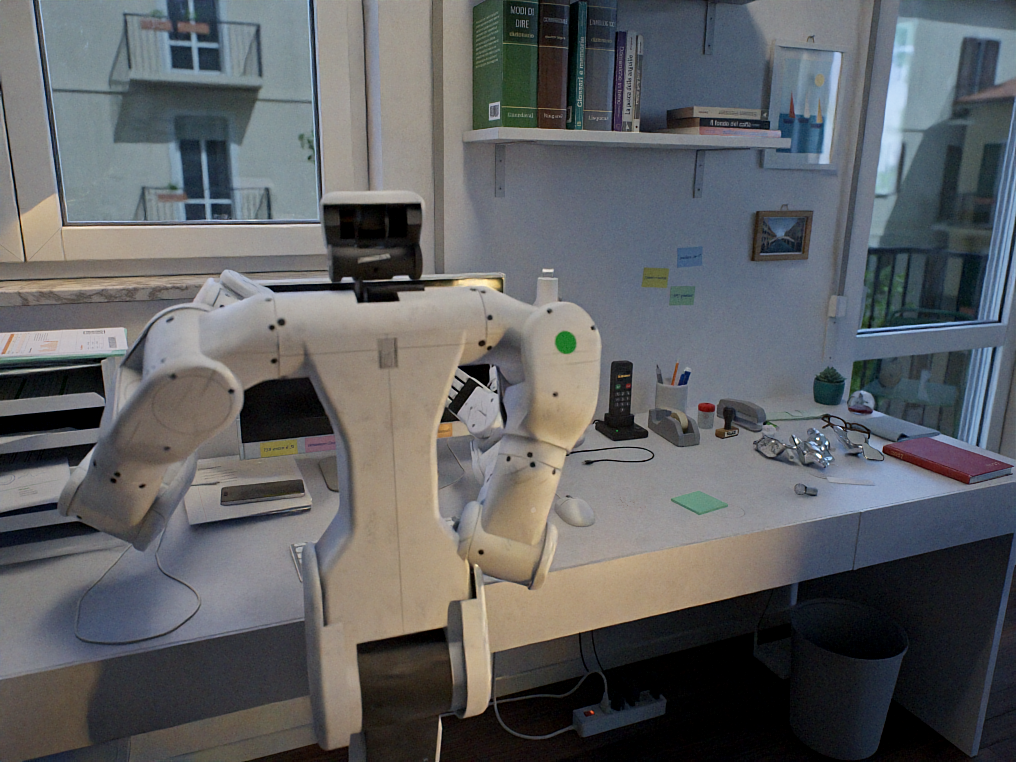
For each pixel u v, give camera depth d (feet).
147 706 3.392
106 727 3.345
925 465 5.543
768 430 6.137
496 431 4.296
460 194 5.688
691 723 6.588
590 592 4.176
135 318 5.060
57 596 3.742
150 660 3.348
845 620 6.684
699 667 7.342
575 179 6.007
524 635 4.077
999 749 6.339
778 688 7.057
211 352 2.822
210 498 4.723
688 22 6.052
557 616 4.130
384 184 5.462
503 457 3.236
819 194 6.942
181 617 3.582
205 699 3.487
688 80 6.173
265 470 5.178
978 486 5.257
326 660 3.033
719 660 7.453
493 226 5.844
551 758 6.170
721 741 6.383
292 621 3.565
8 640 3.389
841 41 6.638
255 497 4.673
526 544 3.250
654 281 6.498
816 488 5.052
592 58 5.135
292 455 5.468
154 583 3.872
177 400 2.794
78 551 4.172
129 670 3.324
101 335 4.484
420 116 5.444
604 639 7.233
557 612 4.123
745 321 6.968
